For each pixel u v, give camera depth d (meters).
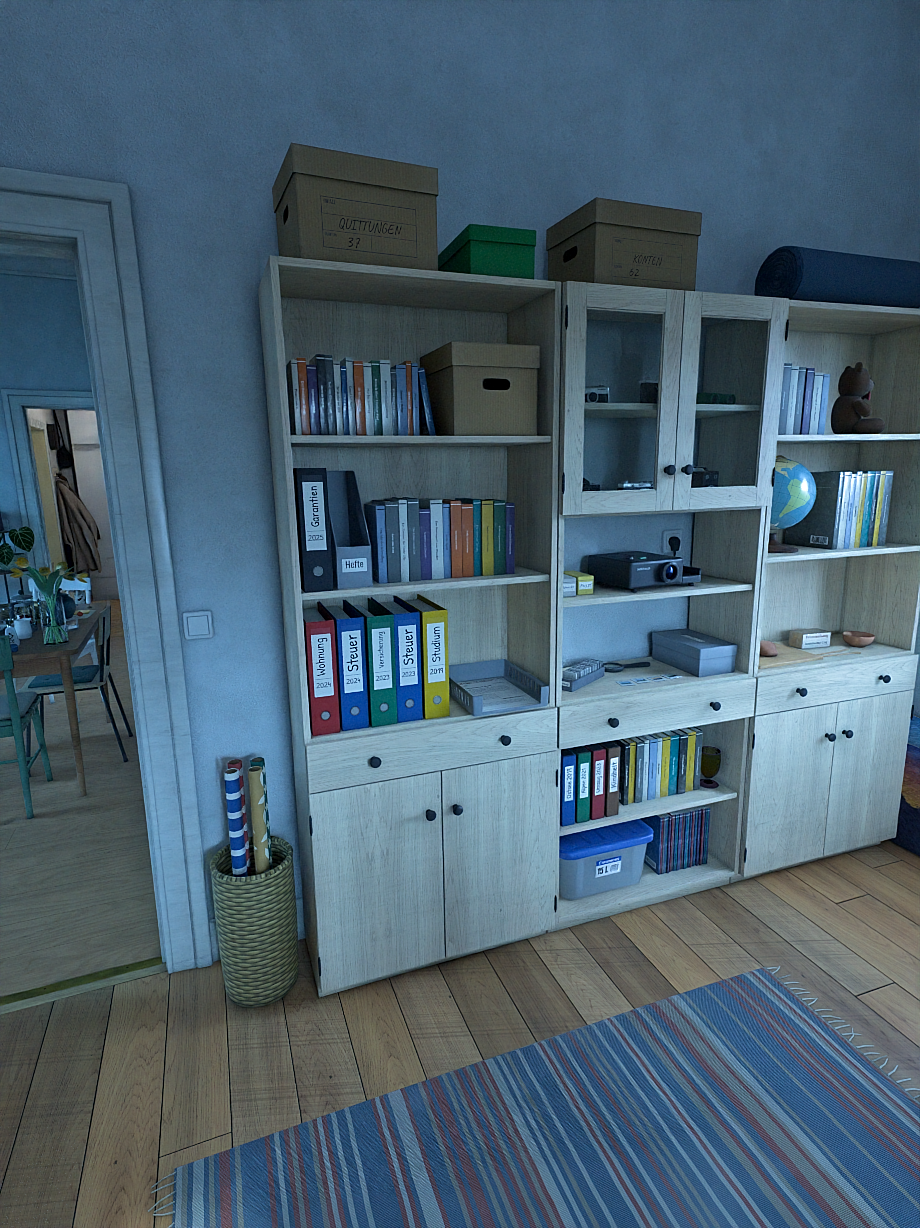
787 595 2.769
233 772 1.958
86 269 1.745
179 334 1.854
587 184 2.173
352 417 1.805
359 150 1.924
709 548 2.486
